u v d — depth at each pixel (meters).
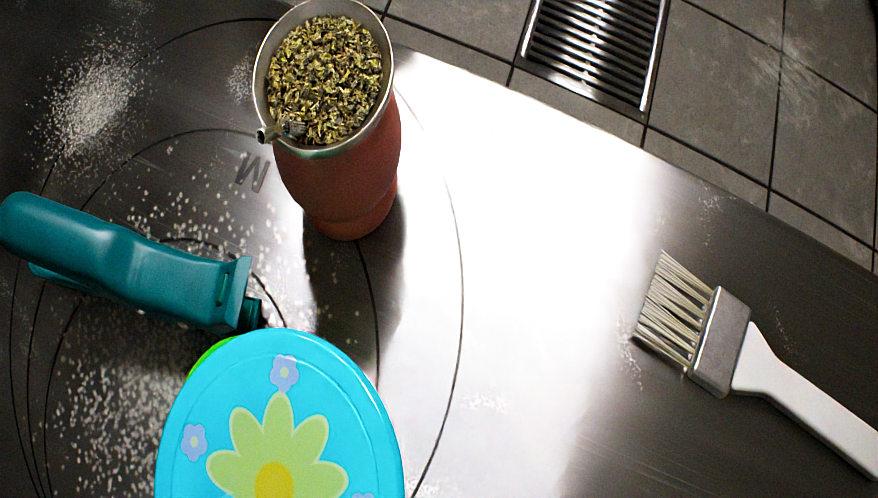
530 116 0.485
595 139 0.479
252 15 0.520
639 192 0.466
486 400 0.431
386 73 0.372
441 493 0.416
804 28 1.453
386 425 0.351
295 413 0.353
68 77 0.515
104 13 0.532
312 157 0.362
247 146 0.487
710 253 0.452
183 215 0.473
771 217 0.458
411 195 0.471
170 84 0.506
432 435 0.426
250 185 0.478
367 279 0.455
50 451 0.427
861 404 0.416
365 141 0.381
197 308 0.407
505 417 0.427
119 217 0.475
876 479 0.392
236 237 0.467
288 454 0.347
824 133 1.371
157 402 0.436
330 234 0.456
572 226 0.461
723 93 1.402
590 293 0.448
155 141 0.492
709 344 0.420
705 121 1.383
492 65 1.432
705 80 1.412
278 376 0.359
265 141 0.317
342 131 0.366
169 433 0.351
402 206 0.469
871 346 0.427
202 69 0.508
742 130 1.376
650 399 0.426
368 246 0.462
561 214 0.464
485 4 1.477
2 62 0.527
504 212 0.465
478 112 0.487
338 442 0.348
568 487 0.413
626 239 0.457
